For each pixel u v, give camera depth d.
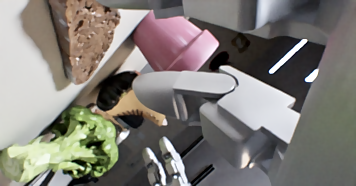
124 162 6.753
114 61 0.375
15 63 0.148
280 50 4.889
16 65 0.150
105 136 0.342
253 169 2.515
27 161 0.248
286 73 3.750
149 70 2.974
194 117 0.097
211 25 5.503
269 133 0.058
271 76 4.169
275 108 0.064
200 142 4.420
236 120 0.065
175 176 0.377
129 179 6.868
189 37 0.308
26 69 0.165
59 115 0.358
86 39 0.181
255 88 0.073
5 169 0.255
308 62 3.426
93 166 0.351
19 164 0.246
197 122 0.095
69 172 0.355
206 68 5.816
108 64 0.358
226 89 0.075
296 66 3.651
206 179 3.174
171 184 0.371
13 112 0.206
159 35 0.307
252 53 5.654
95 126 0.339
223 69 0.087
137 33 0.320
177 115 0.094
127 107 0.685
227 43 5.610
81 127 0.330
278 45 5.277
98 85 0.423
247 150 0.066
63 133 0.377
